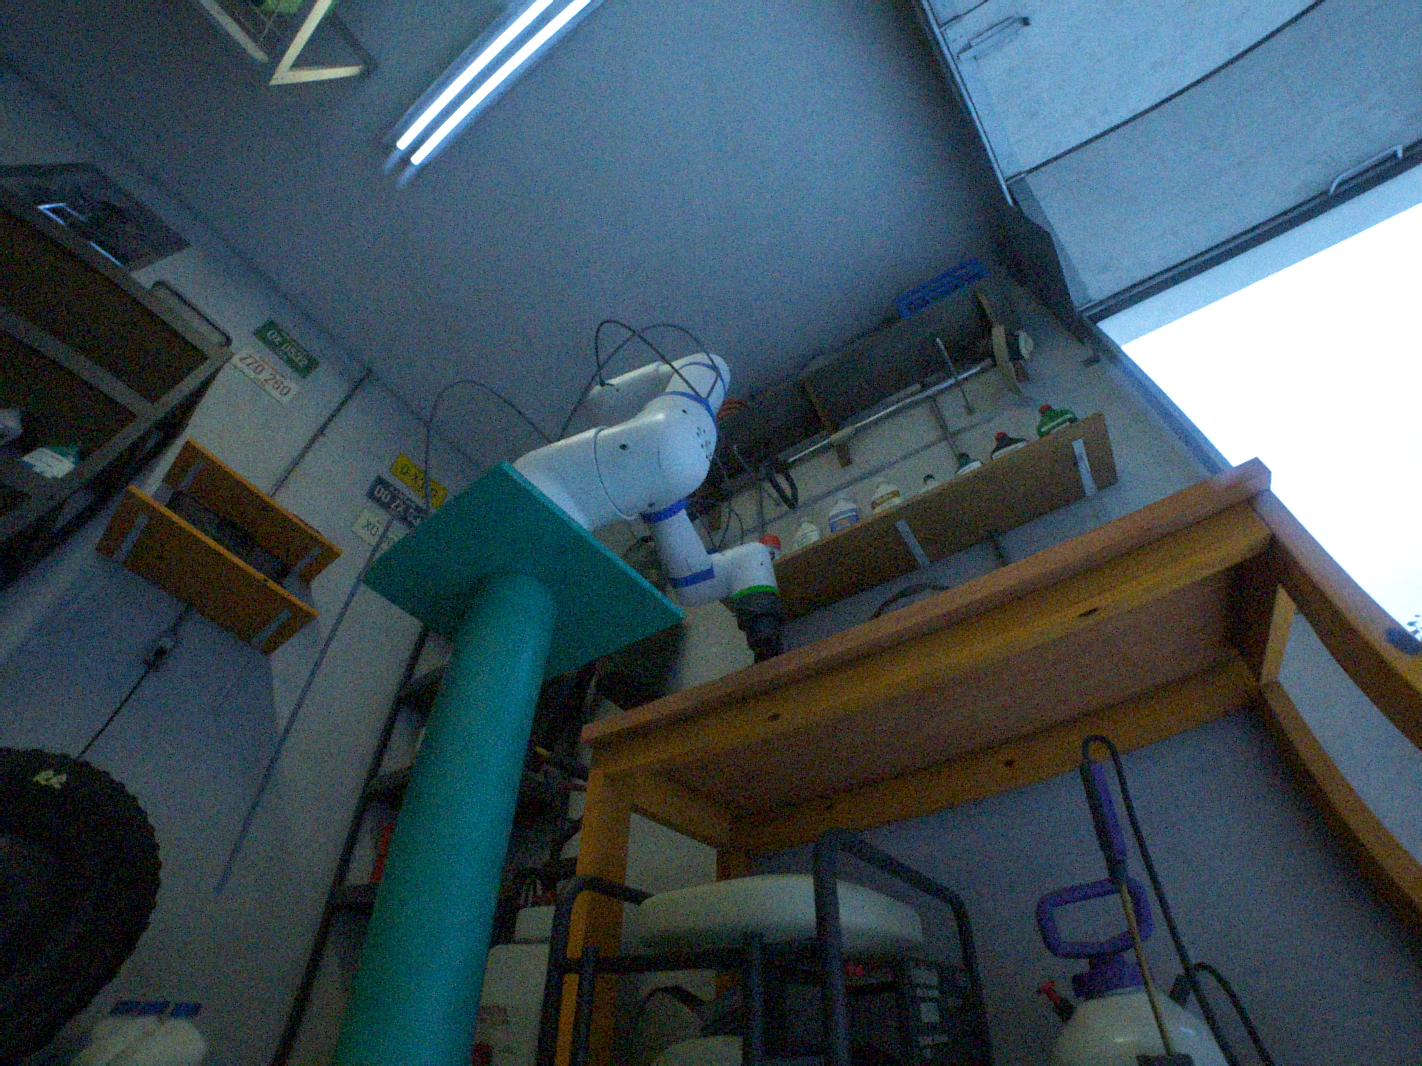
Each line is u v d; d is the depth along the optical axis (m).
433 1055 0.352
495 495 0.591
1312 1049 0.649
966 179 2.011
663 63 1.750
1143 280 1.716
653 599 0.707
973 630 0.819
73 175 1.682
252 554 1.513
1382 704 0.511
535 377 2.659
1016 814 1.087
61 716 1.206
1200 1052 0.463
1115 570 0.736
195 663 1.531
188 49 1.627
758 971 0.545
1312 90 1.361
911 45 1.683
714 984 1.211
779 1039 0.520
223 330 1.645
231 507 1.710
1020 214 1.628
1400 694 0.479
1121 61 1.421
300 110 1.767
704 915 0.693
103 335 1.433
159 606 1.493
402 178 1.986
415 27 1.617
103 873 0.974
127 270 1.704
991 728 1.089
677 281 2.346
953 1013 0.748
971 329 1.895
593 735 1.105
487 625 0.617
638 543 2.213
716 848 1.314
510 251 2.233
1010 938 0.950
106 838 0.993
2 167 1.537
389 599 0.712
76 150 1.713
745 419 2.174
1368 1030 0.637
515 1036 0.916
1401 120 1.320
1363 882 0.702
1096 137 1.844
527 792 1.713
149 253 1.814
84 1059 0.880
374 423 2.529
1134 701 1.026
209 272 1.984
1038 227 1.534
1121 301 1.652
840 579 1.638
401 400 2.721
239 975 1.290
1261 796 0.832
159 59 1.645
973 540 1.529
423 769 0.505
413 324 2.441
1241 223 1.484
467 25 1.625
